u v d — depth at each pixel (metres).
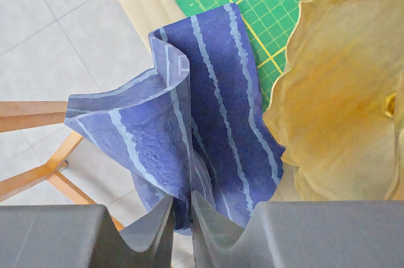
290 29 0.253
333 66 0.254
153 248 0.075
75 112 0.189
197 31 0.251
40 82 1.160
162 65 0.218
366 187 0.265
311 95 0.257
